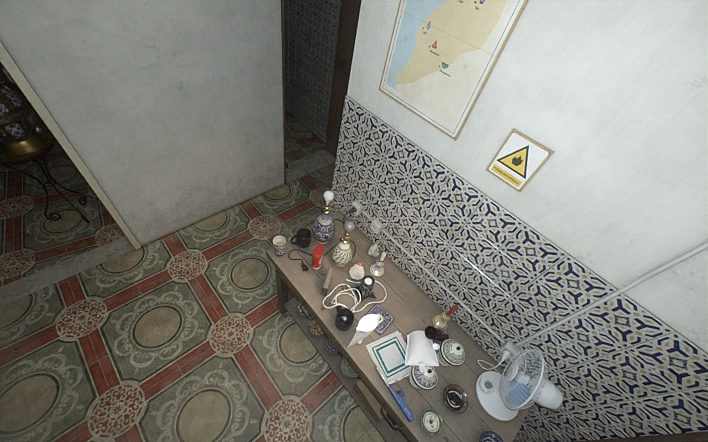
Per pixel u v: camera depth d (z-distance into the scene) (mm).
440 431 1264
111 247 2485
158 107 1911
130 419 1794
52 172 2885
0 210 2538
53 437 1689
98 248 2461
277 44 2173
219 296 2365
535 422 1512
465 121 1080
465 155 1146
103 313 2148
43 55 1419
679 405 963
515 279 1219
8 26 1292
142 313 2191
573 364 1193
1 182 2720
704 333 836
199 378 1986
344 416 1980
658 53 672
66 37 1432
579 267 1005
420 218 1477
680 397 950
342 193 1915
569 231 985
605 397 1150
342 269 1725
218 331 2196
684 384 925
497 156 1048
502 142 1019
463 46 969
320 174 3492
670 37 649
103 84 1645
